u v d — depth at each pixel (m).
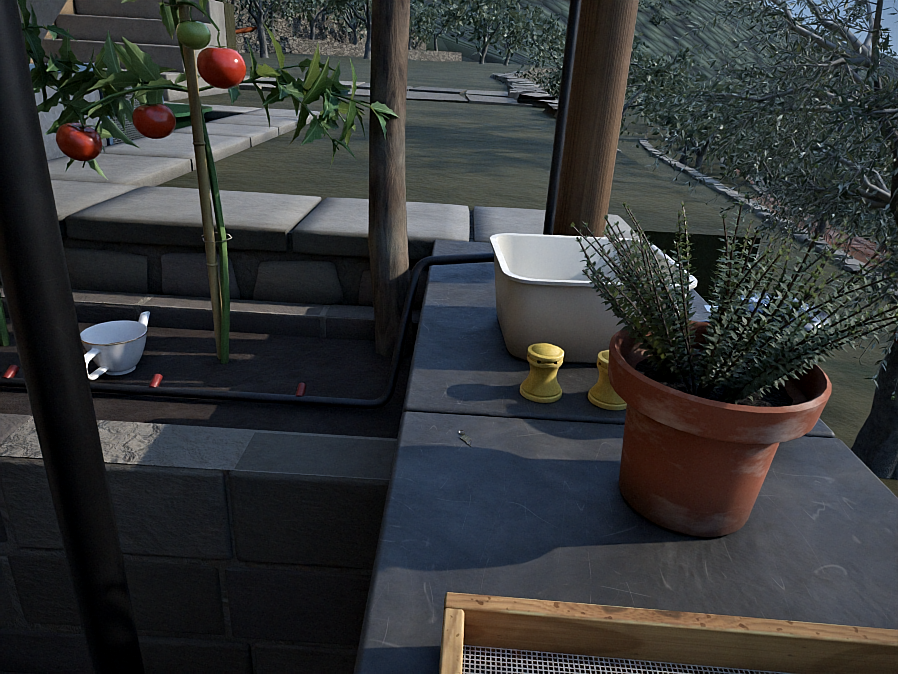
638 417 0.496
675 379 0.504
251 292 1.355
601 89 0.954
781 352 0.407
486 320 0.892
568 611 0.368
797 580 0.463
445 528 0.494
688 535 0.502
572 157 1.007
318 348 1.236
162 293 1.362
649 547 0.487
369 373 1.151
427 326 0.861
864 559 0.488
